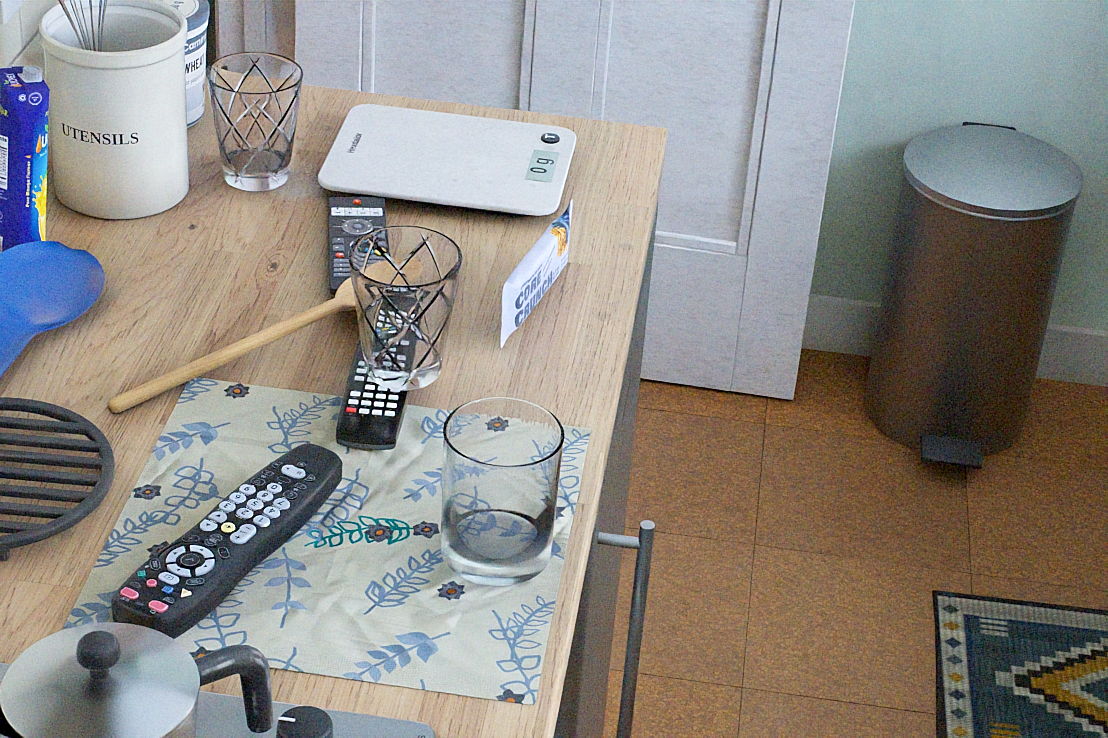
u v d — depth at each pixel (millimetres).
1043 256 3044
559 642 1430
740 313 3235
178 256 1815
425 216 1901
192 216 1874
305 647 1407
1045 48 3130
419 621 1436
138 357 1682
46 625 1409
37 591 1438
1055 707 2751
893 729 2704
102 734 1015
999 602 2924
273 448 1591
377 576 1473
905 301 3130
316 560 1483
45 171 1759
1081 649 2852
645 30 3025
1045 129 3200
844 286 3392
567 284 1820
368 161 1943
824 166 3077
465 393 1671
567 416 1654
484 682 1390
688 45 3026
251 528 1462
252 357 1693
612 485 1846
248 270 1804
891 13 3132
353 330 1736
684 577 2933
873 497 3118
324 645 1409
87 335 1704
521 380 1691
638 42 3036
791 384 3287
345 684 1381
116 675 1042
